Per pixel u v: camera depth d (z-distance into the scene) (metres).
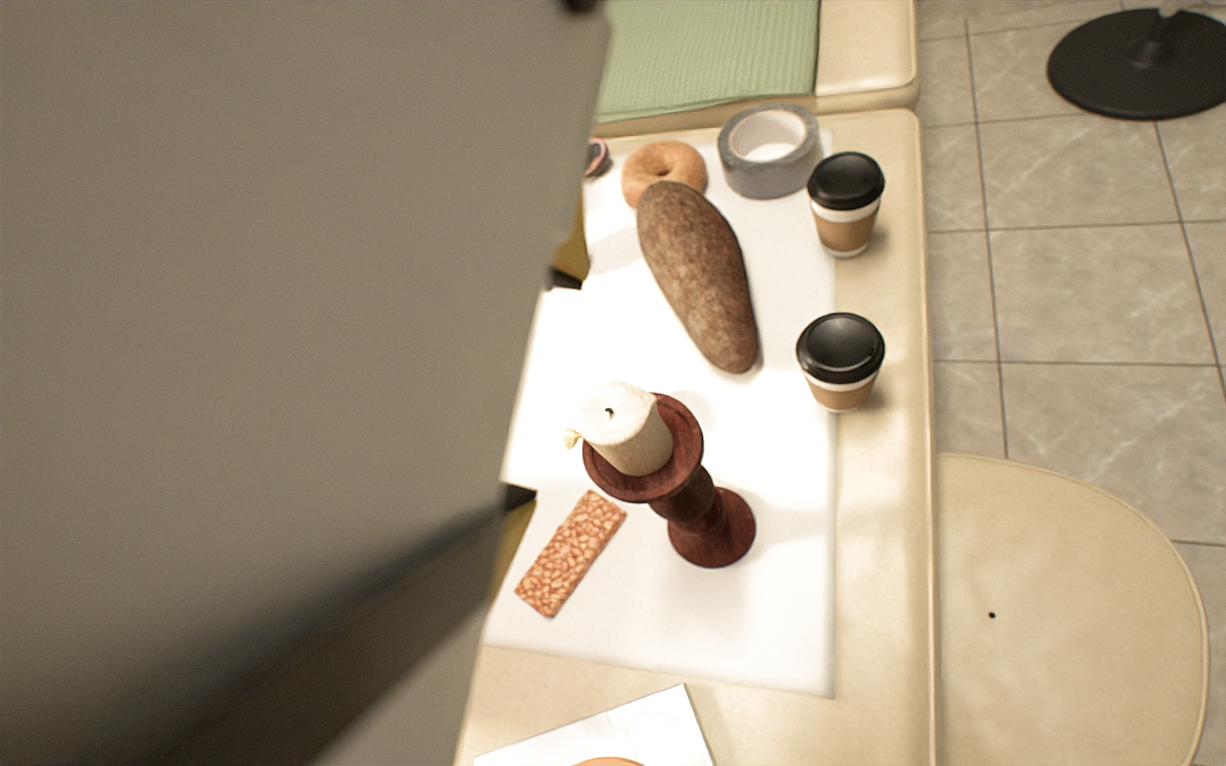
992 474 0.695
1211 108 1.346
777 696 0.498
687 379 0.653
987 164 1.452
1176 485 1.050
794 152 0.686
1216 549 0.992
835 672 0.494
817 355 0.509
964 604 0.639
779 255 0.690
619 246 0.765
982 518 0.672
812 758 0.472
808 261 0.675
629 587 0.572
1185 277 1.201
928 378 0.587
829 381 0.506
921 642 0.489
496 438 0.054
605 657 0.550
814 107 0.808
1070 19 1.575
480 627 0.074
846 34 0.822
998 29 1.631
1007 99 1.520
